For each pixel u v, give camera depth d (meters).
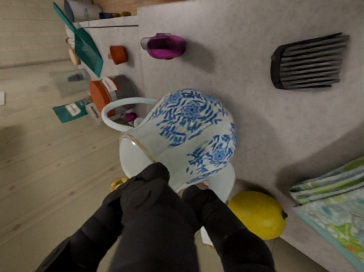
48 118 0.590
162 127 0.150
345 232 0.135
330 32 0.110
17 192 0.315
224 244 0.051
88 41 0.447
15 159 0.396
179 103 0.165
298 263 0.232
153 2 1.088
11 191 0.316
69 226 0.267
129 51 0.346
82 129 0.534
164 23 0.218
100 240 0.056
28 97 0.766
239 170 0.251
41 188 0.328
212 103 0.165
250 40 0.153
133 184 0.064
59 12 0.454
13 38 1.317
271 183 0.216
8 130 0.509
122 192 0.064
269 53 0.146
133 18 0.287
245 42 0.157
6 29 1.258
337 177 0.128
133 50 0.333
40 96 0.781
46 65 1.482
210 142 0.152
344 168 0.136
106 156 0.428
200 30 0.186
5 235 0.244
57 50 1.620
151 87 0.318
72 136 0.497
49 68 1.363
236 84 0.187
